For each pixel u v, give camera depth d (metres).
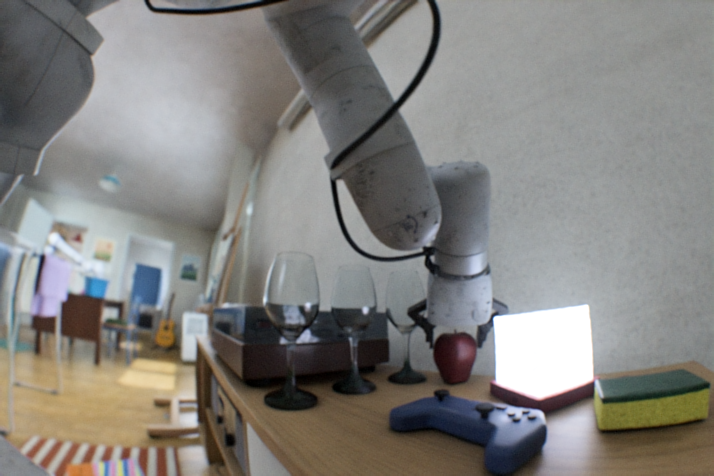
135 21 0.886
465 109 0.587
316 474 0.130
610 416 0.105
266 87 1.716
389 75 0.906
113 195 3.049
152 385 1.561
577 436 0.118
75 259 1.730
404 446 0.171
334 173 0.215
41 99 0.077
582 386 0.184
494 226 0.486
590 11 0.281
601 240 0.306
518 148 0.458
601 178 0.312
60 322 1.355
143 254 5.572
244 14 1.093
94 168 2.288
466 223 0.260
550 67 0.391
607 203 0.301
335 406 0.282
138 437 0.758
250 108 1.916
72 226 4.144
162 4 0.856
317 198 1.179
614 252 0.284
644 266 0.237
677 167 0.190
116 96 1.416
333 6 0.170
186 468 0.663
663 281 0.206
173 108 1.746
